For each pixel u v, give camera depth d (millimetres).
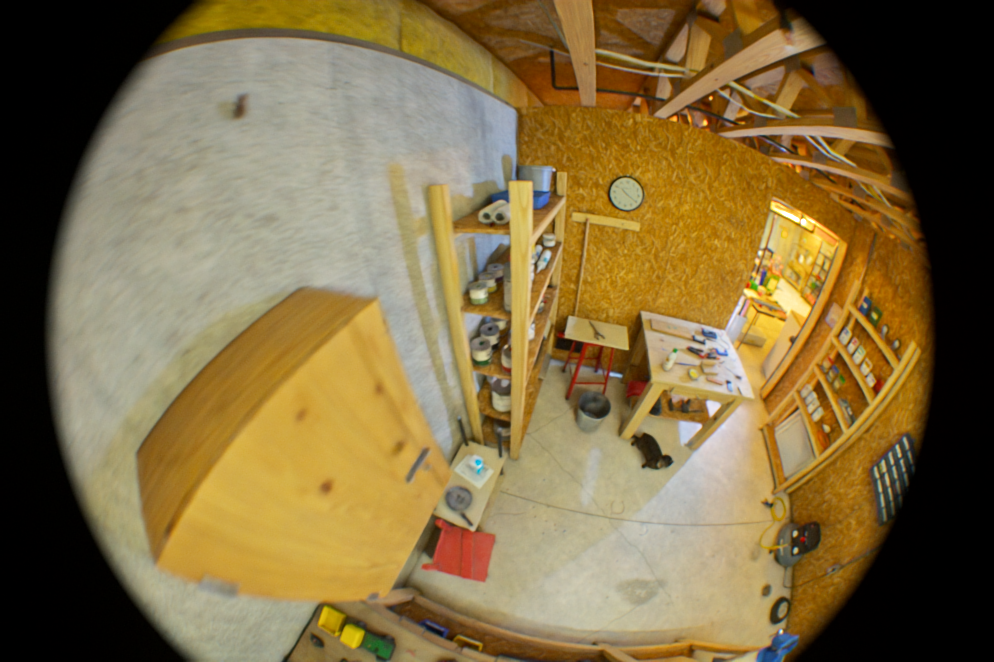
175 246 157
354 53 287
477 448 1469
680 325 1668
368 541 375
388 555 447
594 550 1163
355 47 276
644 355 2144
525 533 1329
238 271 289
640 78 942
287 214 355
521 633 762
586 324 1991
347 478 327
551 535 1298
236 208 249
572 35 339
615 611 777
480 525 1337
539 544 1257
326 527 273
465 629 704
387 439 425
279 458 210
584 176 1464
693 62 351
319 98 293
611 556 1103
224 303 274
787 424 1176
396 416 444
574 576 1043
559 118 1255
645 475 1525
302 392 245
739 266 1277
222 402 189
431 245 868
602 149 1291
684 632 452
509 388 1471
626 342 1784
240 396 199
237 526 131
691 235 1365
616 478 1558
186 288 195
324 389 279
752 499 1024
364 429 362
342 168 438
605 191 1471
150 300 129
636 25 375
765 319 2921
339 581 278
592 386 2297
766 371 1980
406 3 304
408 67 452
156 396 142
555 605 899
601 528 1279
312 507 252
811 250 3089
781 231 4186
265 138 240
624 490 1469
